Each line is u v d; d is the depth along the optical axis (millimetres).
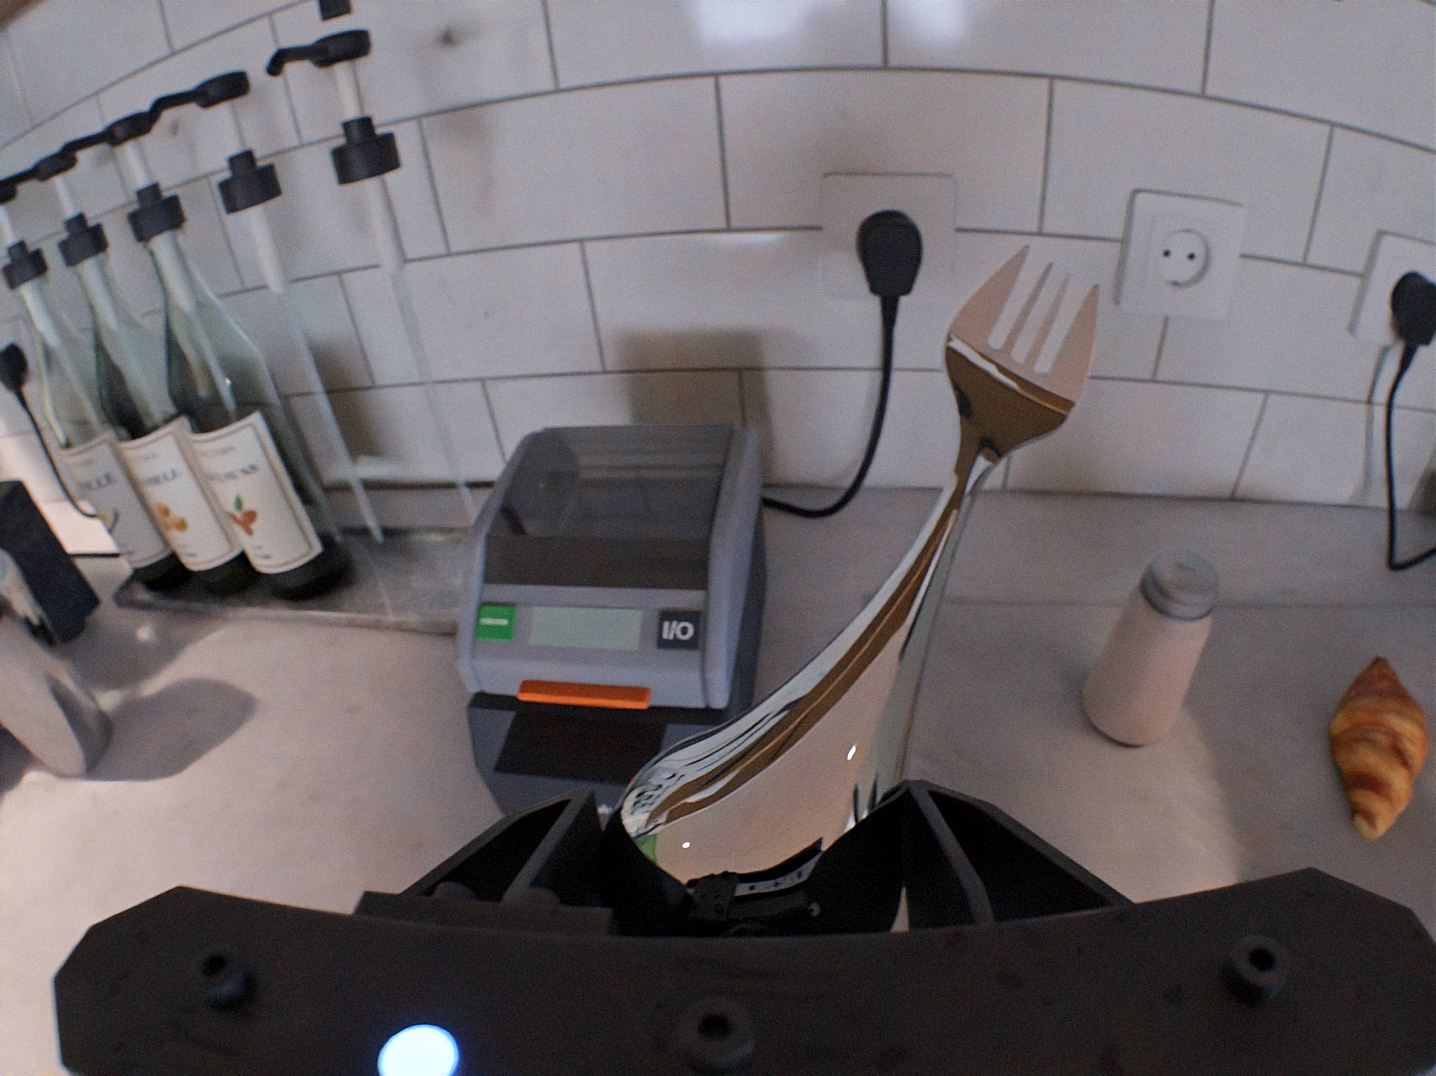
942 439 540
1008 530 523
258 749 416
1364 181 350
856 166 420
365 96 412
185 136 428
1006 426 147
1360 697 331
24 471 694
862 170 421
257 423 432
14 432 653
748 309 494
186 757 411
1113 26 334
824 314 489
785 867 94
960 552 509
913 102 388
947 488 132
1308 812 320
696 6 365
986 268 450
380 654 475
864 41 368
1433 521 488
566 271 489
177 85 400
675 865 97
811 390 529
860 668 108
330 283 509
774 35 372
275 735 424
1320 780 332
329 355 552
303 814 378
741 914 93
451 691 446
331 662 472
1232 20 311
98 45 372
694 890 95
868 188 418
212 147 435
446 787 391
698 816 99
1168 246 414
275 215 472
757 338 507
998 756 379
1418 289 356
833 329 495
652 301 498
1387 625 409
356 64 396
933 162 411
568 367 540
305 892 340
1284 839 311
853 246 443
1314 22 295
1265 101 338
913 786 113
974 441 141
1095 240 425
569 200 455
